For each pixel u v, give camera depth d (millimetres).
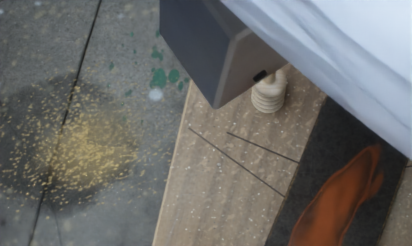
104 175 1375
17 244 1329
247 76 305
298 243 445
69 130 1410
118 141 1399
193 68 316
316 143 469
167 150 1390
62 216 1347
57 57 1470
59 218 1346
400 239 456
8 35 1493
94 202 1355
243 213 466
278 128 486
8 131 1413
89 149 1394
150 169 1377
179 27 297
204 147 483
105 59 1465
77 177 1374
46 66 1463
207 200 469
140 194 1359
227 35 247
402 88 117
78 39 1484
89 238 1330
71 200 1358
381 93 125
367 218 449
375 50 117
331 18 124
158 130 1405
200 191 472
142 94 1434
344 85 137
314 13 128
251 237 460
